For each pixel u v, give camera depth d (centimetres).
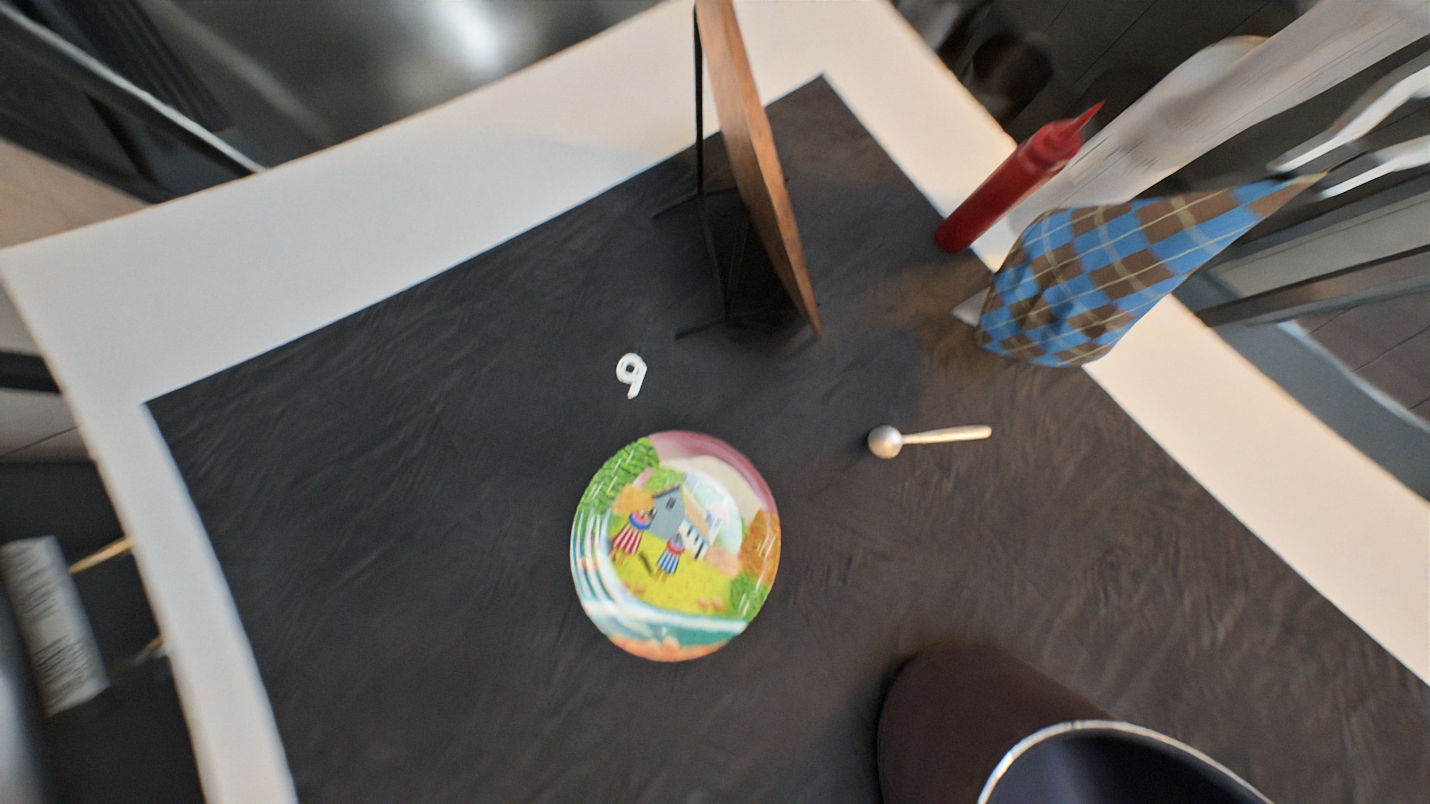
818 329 42.8
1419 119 109.8
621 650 46.6
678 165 61.7
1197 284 150.3
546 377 53.6
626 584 47.1
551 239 58.2
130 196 106.2
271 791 43.7
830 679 46.6
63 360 52.6
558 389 53.2
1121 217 31.2
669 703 45.6
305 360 53.2
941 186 62.2
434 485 50.1
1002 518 51.2
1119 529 51.4
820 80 66.0
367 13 114.5
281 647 46.1
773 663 46.7
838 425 53.2
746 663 46.6
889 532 50.3
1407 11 21.1
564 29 116.2
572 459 51.2
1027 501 51.7
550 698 45.4
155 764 67.4
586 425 52.3
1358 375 143.8
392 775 43.9
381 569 47.9
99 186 101.7
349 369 53.1
